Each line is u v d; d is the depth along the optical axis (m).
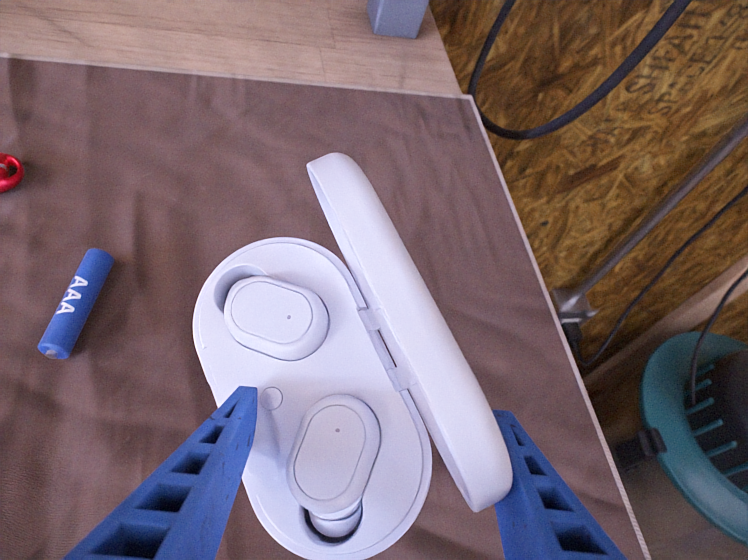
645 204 0.729
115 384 0.201
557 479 0.096
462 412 0.086
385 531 0.112
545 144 0.603
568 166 0.640
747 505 0.775
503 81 0.523
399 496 0.114
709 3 0.486
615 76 0.283
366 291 0.134
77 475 0.182
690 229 0.799
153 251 0.234
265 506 0.116
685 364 0.888
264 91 0.305
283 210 0.262
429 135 0.316
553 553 0.079
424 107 0.329
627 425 0.888
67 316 0.199
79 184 0.244
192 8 0.332
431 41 0.371
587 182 0.671
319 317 0.123
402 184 0.290
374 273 0.094
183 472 0.094
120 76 0.286
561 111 0.566
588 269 0.851
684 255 0.861
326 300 0.130
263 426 0.122
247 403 0.113
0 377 0.193
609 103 0.567
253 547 0.182
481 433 0.086
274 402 0.123
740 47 0.532
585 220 0.738
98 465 0.185
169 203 0.249
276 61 0.323
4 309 0.206
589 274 0.829
